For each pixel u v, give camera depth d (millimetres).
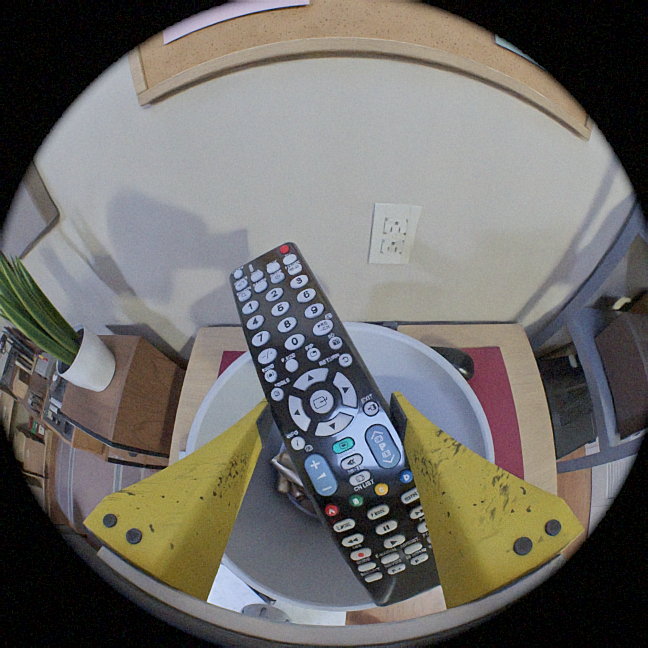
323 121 196
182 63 98
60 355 279
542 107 99
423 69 124
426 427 70
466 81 122
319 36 98
